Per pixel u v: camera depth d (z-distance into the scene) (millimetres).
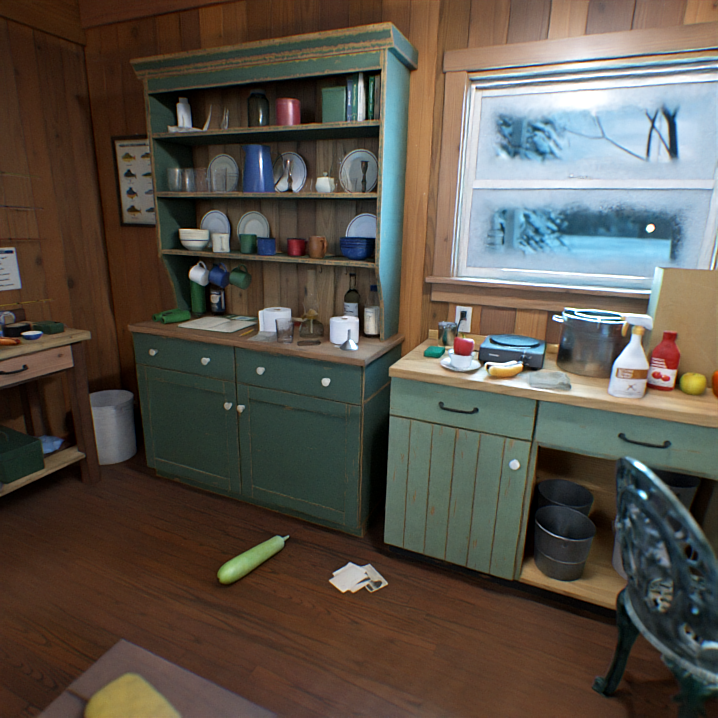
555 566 1825
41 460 2356
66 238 2780
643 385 1540
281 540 2103
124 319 3118
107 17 2575
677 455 1507
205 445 2416
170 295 2906
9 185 2465
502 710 1448
